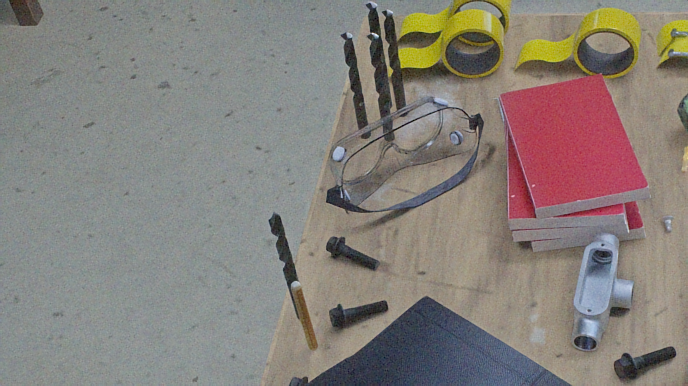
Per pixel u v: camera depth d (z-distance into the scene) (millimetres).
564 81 1222
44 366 2085
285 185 2304
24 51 2765
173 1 2807
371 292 1156
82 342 2109
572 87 1214
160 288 2169
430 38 1417
